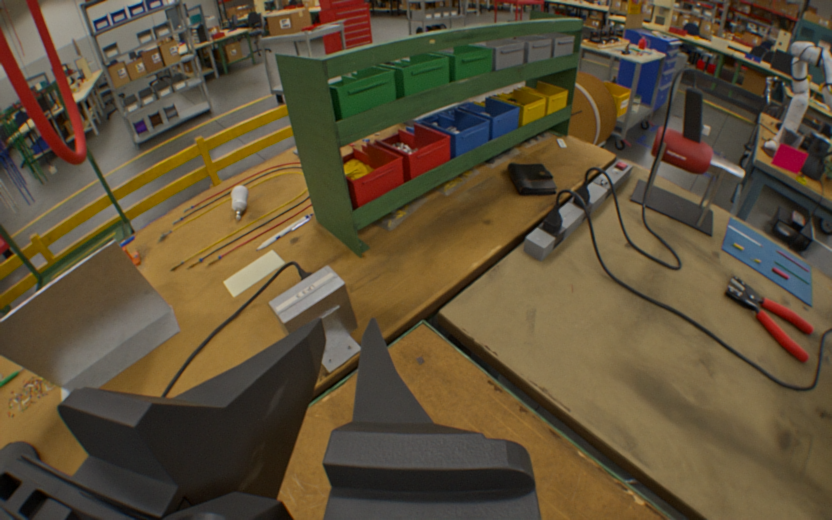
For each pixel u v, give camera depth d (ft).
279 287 2.062
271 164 3.188
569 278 1.993
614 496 1.147
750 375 1.403
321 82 1.463
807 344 1.449
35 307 1.162
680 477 1.141
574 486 1.205
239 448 0.241
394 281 2.051
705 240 2.164
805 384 1.283
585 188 2.210
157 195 7.639
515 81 2.319
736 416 1.270
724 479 1.082
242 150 8.799
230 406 0.236
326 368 1.661
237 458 0.237
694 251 2.090
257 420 0.268
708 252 2.075
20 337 1.150
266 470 0.274
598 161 2.949
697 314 1.727
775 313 1.627
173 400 0.212
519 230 2.309
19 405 1.393
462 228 2.348
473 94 2.110
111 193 6.430
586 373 1.565
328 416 1.496
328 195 2.077
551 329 1.759
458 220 2.409
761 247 2.061
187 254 2.339
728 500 1.013
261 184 2.935
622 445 1.295
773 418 1.210
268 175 3.038
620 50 7.971
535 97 2.842
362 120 1.681
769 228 6.538
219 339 1.804
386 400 0.246
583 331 1.733
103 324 1.576
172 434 0.177
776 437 1.140
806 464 1.000
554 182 2.705
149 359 1.702
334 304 1.610
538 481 1.241
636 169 2.858
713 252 2.072
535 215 2.415
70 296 1.311
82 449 1.272
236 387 0.256
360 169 2.342
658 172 8.273
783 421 1.183
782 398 1.268
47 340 1.301
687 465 1.170
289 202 2.681
